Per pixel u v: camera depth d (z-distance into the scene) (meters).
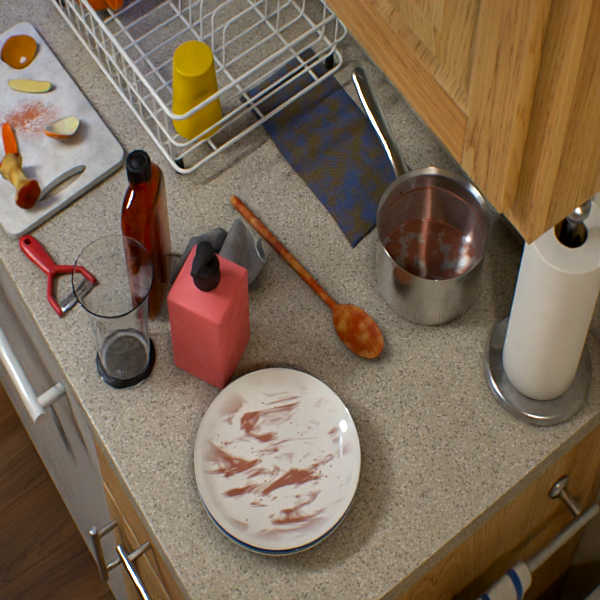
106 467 1.702
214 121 1.755
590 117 1.056
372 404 1.580
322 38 1.894
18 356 2.132
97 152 1.767
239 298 1.526
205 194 1.744
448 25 1.067
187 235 1.709
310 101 1.828
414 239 1.702
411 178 1.652
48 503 2.531
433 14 1.078
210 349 1.533
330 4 1.237
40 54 1.861
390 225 1.693
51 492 2.543
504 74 1.017
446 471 1.534
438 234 1.706
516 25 0.974
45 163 1.757
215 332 1.501
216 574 1.465
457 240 1.702
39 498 2.536
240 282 1.516
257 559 1.475
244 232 1.648
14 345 2.121
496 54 1.016
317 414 1.548
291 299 1.658
